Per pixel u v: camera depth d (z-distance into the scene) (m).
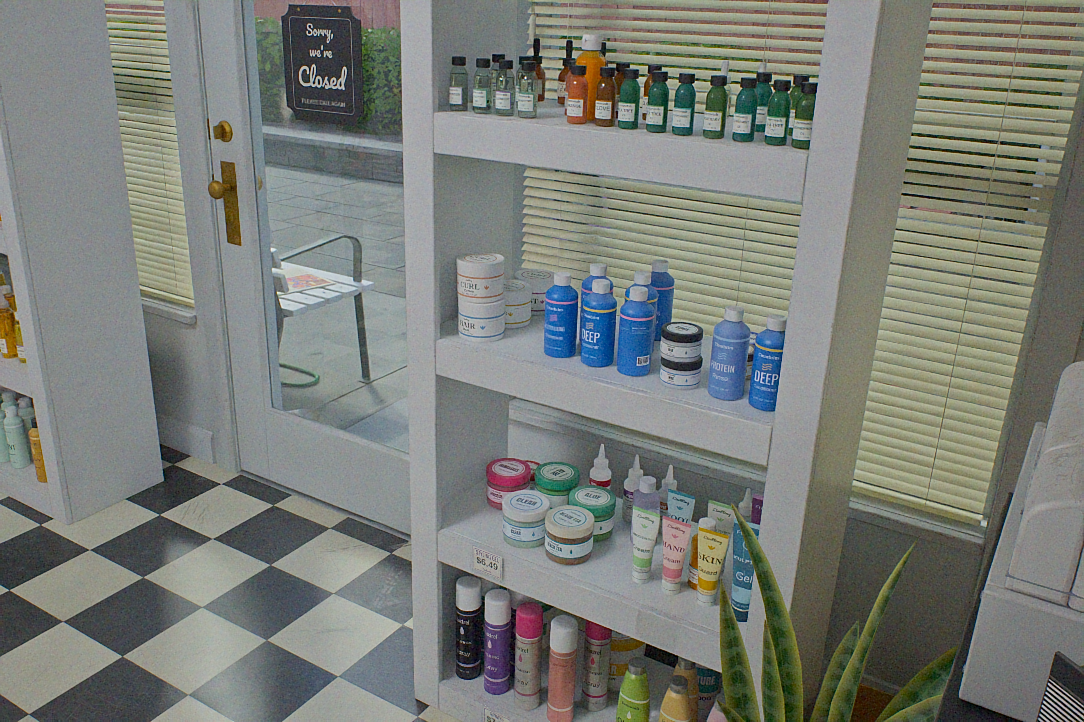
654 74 1.449
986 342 1.803
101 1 2.522
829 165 1.312
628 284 2.179
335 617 2.414
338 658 2.267
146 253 3.100
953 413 1.874
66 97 2.497
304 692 2.154
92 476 2.817
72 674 2.185
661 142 1.435
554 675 1.937
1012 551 0.756
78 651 2.261
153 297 3.150
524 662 1.972
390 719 2.082
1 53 2.330
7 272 3.537
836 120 1.289
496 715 2.005
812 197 1.337
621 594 1.760
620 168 1.484
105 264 2.703
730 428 1.514
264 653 2.276
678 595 1.762
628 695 1.858
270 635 2.340
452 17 1.713
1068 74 1.603
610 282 1.764
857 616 2.069
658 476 2.241
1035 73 1.626
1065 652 0.686
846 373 1.524
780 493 1.500
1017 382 1.841
